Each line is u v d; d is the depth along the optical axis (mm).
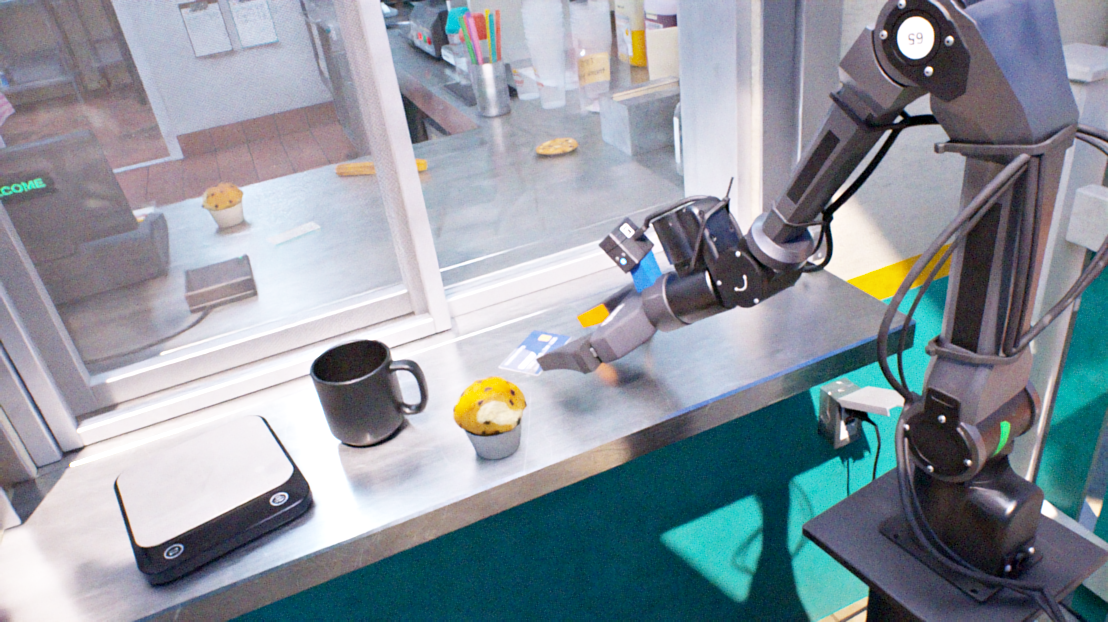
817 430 1384
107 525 792
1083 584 1449
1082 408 1385
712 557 1418
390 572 1137
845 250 1226
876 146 1161
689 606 1453
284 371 968
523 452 809
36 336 849
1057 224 1254
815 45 940
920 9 461
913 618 602
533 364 943
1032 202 462
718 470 1325
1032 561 621
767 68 1021
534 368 937
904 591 616
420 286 1003
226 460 826
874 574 633
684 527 1352
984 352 533
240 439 855
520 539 1211
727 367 891
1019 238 489
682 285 776
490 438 780
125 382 972
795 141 1081
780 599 1561
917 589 617
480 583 1217
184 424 927
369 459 830
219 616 712
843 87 552
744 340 933
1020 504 570
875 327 922
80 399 895
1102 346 1314
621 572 1337
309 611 1108
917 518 635
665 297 791
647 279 806
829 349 896
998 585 584
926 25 463
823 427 1363
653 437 834
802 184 612
